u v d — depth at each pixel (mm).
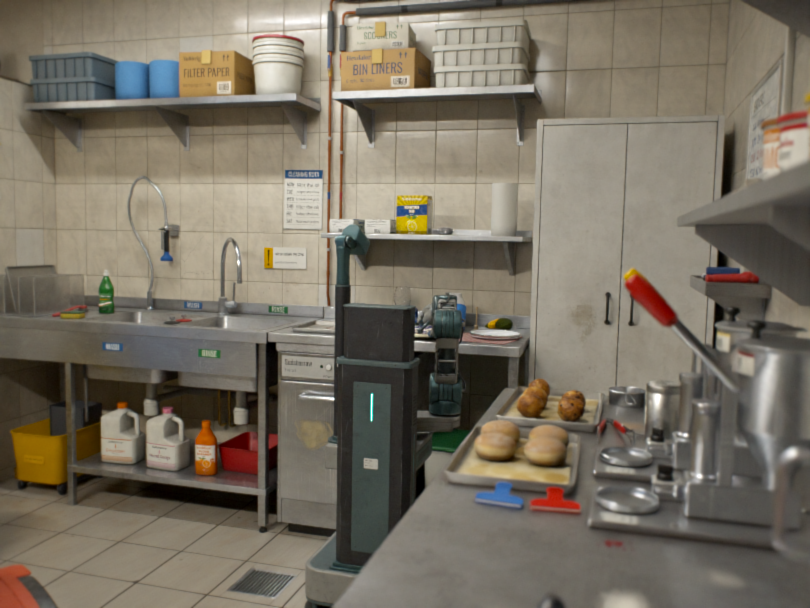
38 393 4126
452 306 2599
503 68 3155
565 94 3375
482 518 1097
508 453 1359
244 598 2684
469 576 907
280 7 3721
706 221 1406
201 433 3417
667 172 2854
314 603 2376
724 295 2066
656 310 996
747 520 1060
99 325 3398
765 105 2183
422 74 3368
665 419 1513
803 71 1783
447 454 3079
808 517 1095
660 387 1512
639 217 2896
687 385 1308
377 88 3330
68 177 4150
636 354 2939
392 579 895
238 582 2808
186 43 3882
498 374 3561
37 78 3826
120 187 4062
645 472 1295
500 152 3475
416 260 3629
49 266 3933
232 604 2638
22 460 3695
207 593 2717
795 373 1000
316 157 3731
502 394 1985
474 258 3549
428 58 3534
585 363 2997
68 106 3761
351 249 2501
